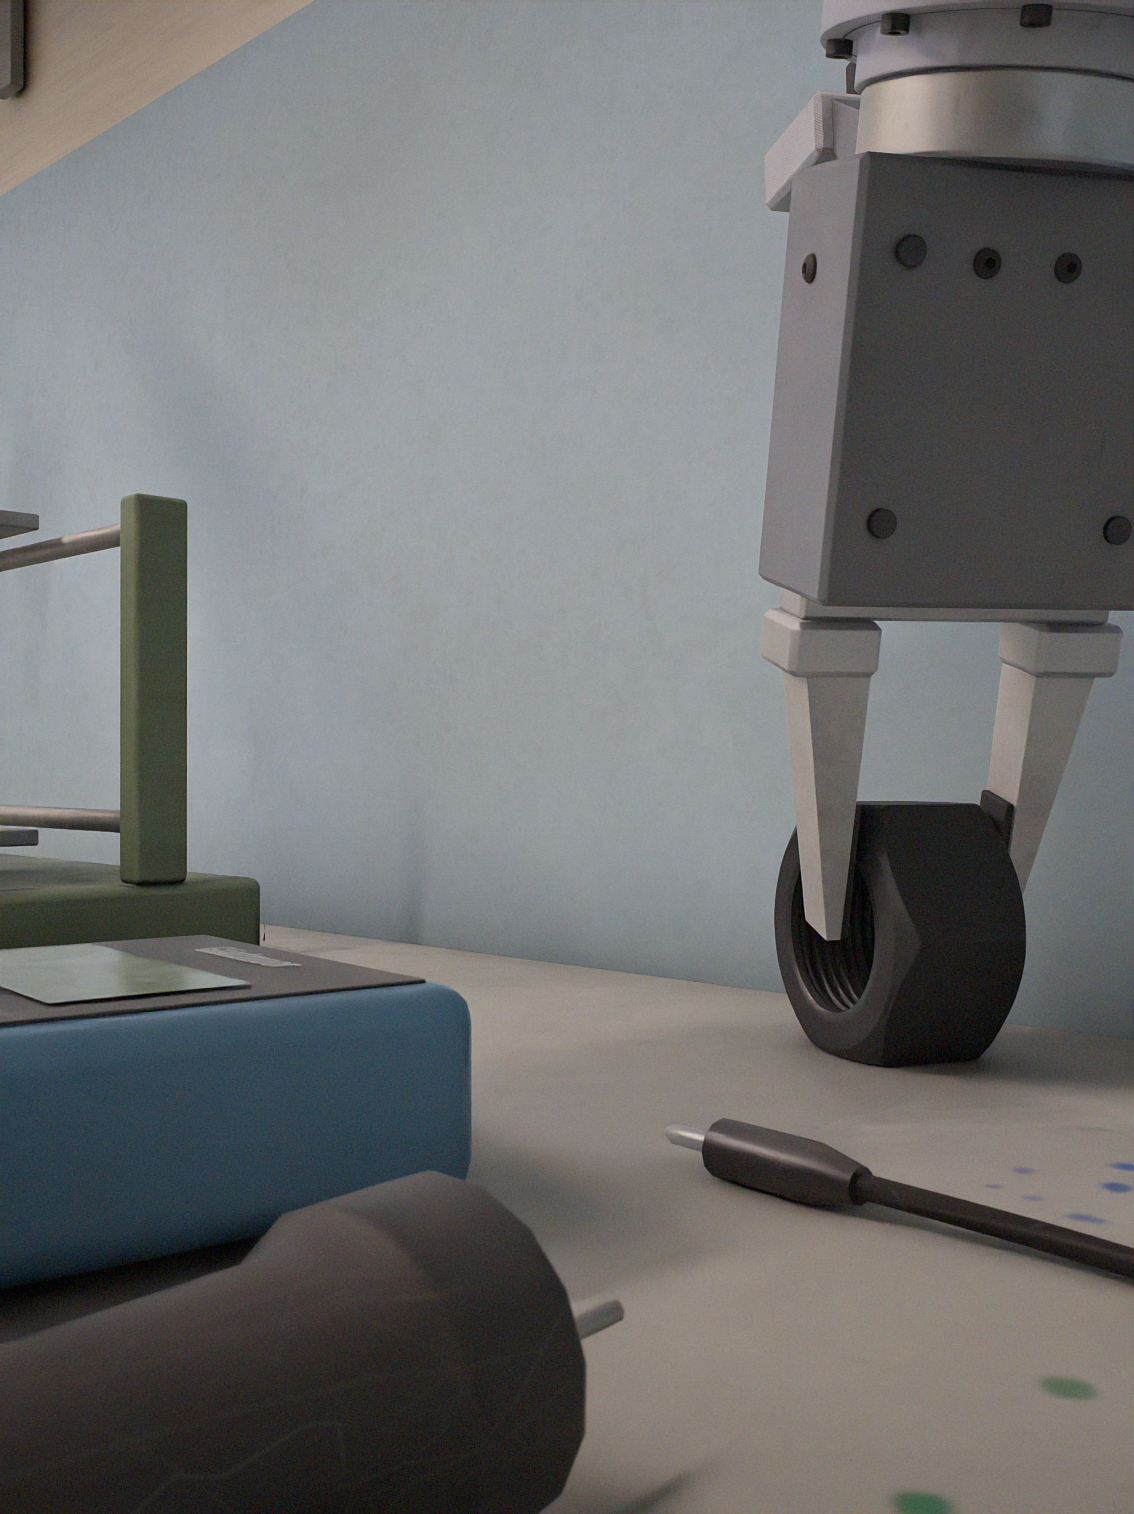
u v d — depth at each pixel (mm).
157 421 746
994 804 356
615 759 522
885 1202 226
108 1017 198
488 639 570
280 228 669
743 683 482
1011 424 311
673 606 503
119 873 552
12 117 864
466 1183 134
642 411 513
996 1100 312
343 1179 214
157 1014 202
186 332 726
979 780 422
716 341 490
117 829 522
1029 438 313
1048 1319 188
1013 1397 165
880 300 298
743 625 482
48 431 830
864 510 309
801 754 342
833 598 313
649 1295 197
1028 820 352
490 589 569
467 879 578
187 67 726
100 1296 196
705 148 494
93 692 793
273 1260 123
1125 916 392
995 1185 249
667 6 506
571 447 538
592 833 530
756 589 478
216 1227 202
